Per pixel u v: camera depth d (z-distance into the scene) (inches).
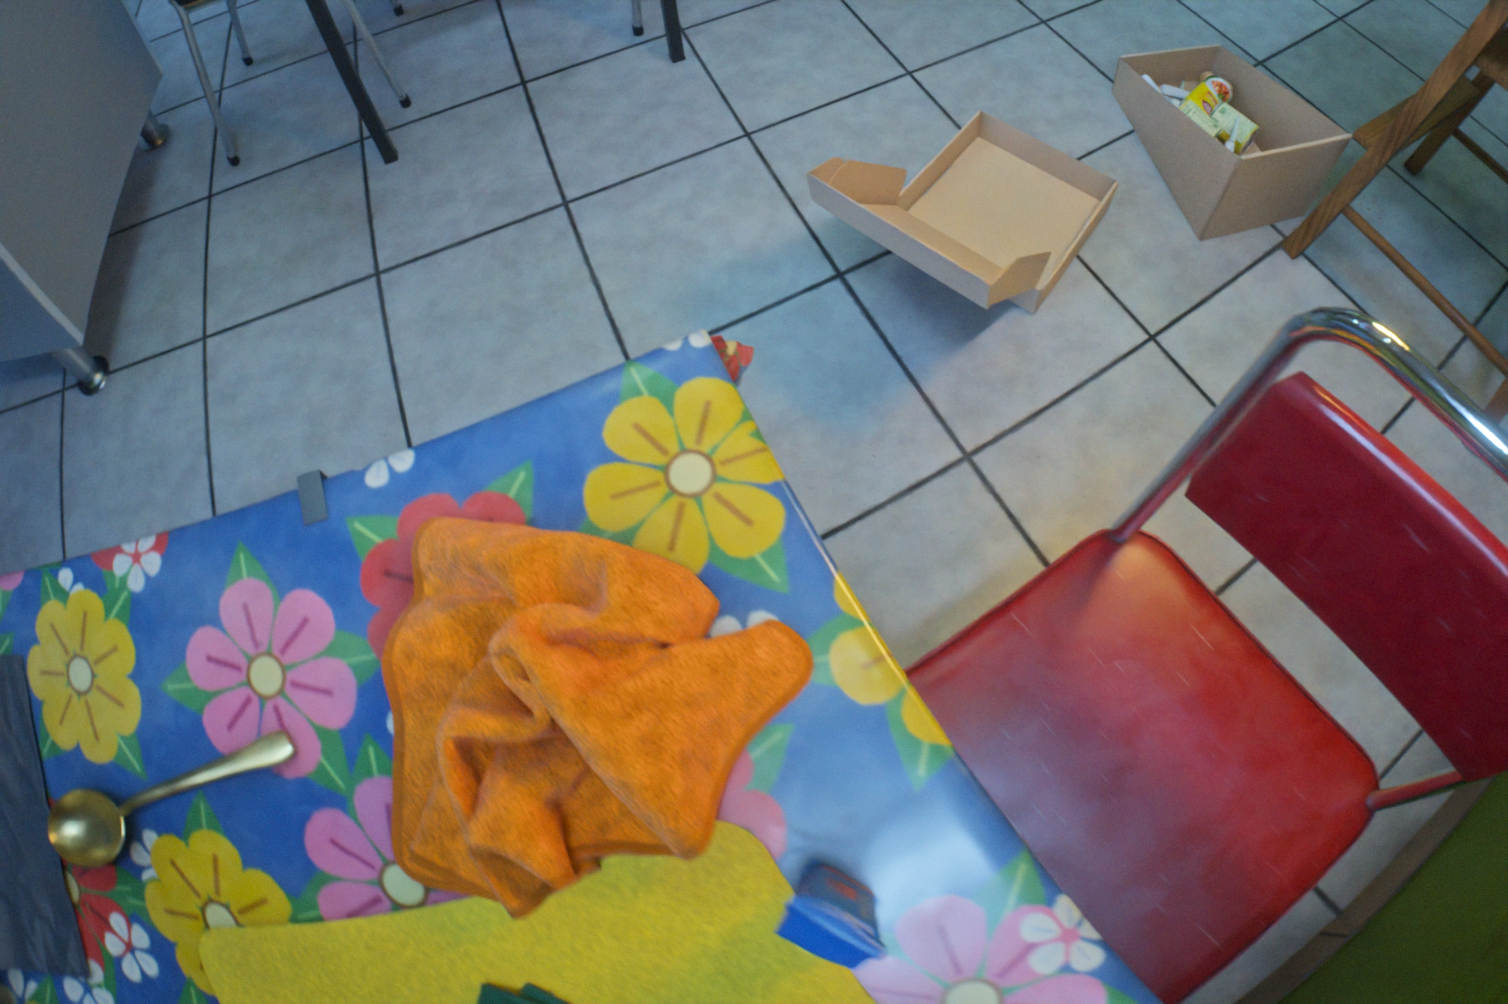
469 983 7.05
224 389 42.99
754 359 50.09
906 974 8.69
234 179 57.28
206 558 12.85
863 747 12.36
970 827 11.13
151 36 71.05
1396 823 26.40
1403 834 25.74
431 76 68.76
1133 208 61.05
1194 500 20.69
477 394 46.19
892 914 9.72
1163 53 69.44
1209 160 56.31
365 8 76.18
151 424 39.47
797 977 8.48
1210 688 21.46
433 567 13.60
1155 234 59.13
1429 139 61.43
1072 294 54.91
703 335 19.48
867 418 47.36
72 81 42.94
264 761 9.45
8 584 9.74
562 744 11.31
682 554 15.21
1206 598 24.14
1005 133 64.05
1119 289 55.28
